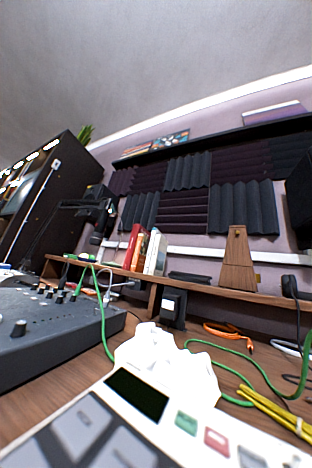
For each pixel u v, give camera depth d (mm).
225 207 607
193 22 636
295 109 647
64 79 969
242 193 597
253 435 78
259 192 588
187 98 990
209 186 722
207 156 761
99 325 215
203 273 577
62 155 825
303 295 402
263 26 603
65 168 851
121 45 762
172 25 658
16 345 115
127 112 1159
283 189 564
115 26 686
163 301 331
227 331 386
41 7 634
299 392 122
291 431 110
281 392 163
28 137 1568
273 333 418
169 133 1053
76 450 56
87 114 1222
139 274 434
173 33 686
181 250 628
